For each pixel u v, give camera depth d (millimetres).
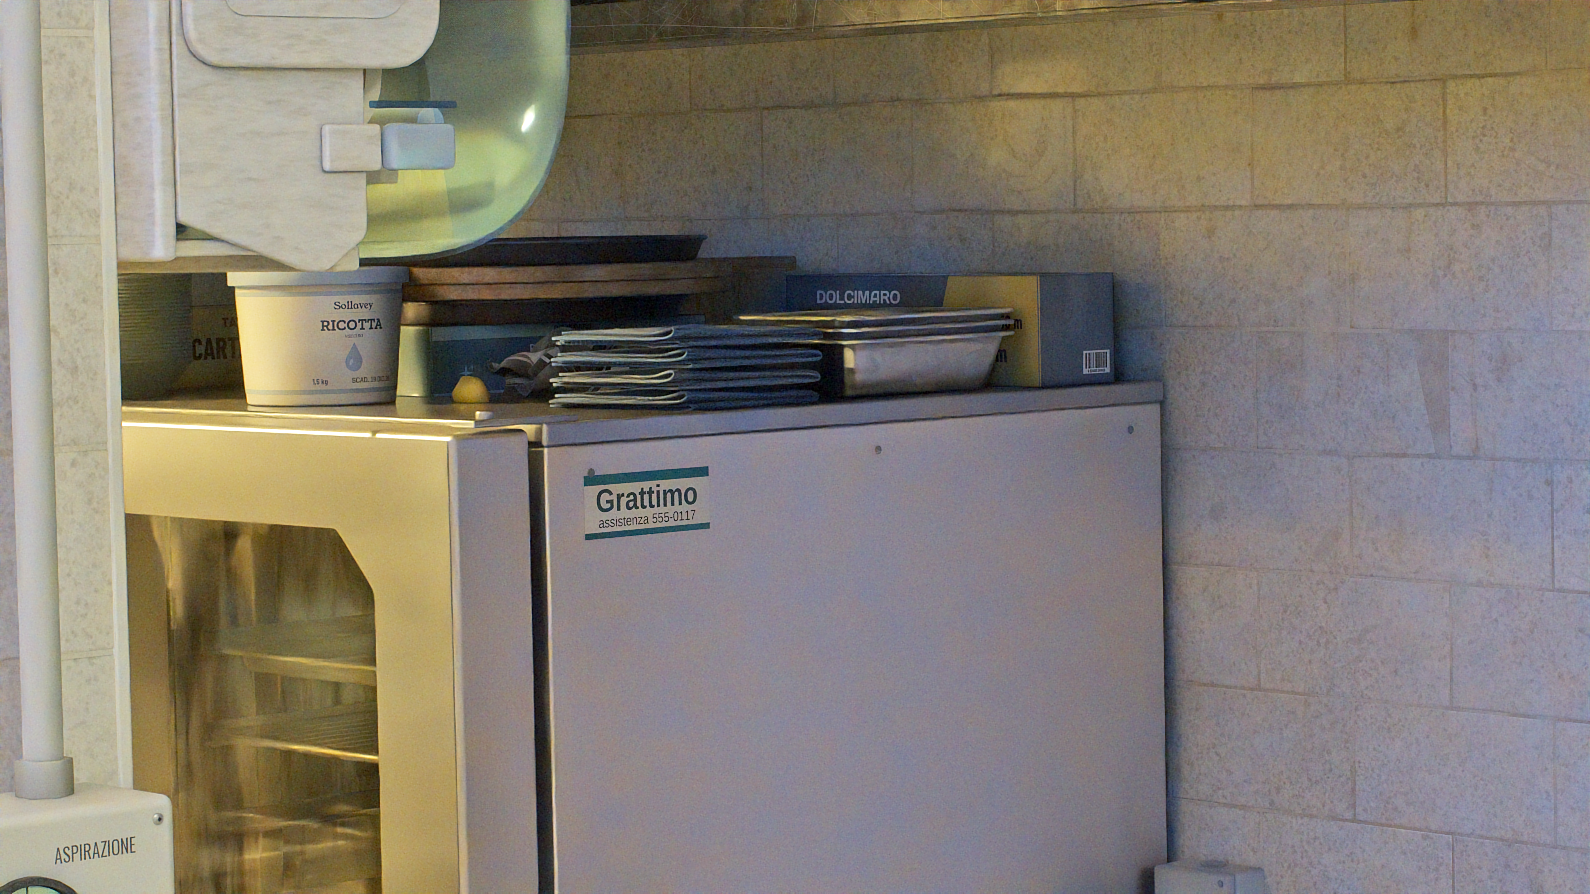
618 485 2988
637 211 3919
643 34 3718
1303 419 3317
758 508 3087
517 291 3343
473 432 2901
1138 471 3387
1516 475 3161
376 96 2082
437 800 2916
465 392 3264
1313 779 3331
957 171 3595
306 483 3012
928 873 3228
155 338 3456
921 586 3212
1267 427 3346
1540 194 3129
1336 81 3272
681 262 3403
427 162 4159
